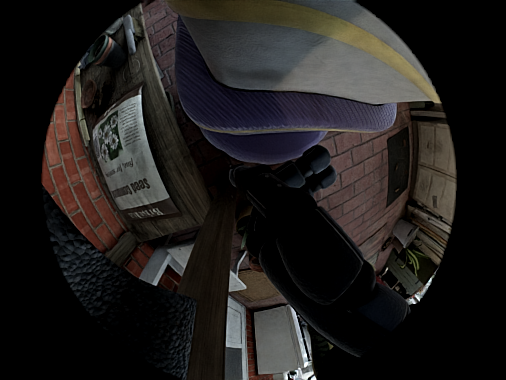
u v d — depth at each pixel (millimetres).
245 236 535
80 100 206
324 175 85
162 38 344
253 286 934
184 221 413
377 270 1242
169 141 326
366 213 751
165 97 289
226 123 121
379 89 64
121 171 285
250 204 659
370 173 644
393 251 1029
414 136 537
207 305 110
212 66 75
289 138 390
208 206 396
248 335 808
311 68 61
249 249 66
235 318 858
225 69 73
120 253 335
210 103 111
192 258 176
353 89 82
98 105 241
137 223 414
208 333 80
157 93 275
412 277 558
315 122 123
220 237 236
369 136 565
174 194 379
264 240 65
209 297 122
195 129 534
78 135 261
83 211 255
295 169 80
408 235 646
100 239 295
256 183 62
